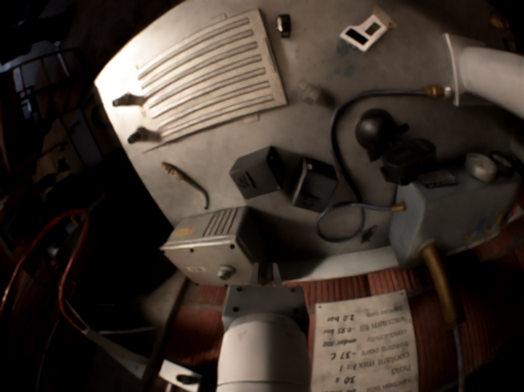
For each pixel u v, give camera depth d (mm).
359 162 278
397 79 189
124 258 743
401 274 336
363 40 163
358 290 356
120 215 550
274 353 96
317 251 419
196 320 406
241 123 274
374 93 205
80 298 545
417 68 167
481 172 152
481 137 179
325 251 416
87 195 729
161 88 238
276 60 204
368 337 254
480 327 115
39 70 451
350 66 197
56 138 1440
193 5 164
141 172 365
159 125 277
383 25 140
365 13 142
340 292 370
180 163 335
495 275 165
